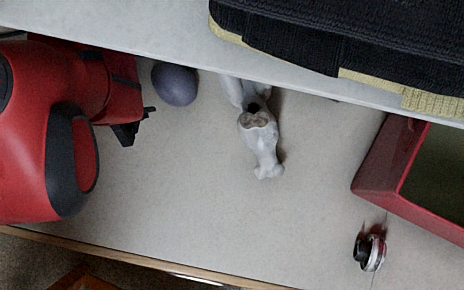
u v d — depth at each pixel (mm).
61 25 585
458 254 1137
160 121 1124
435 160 1096
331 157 1135
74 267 1988
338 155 1136
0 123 637
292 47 524
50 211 679
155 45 588
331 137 1137
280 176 1129
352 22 492
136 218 1114
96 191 1113
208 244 1117
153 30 588
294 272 1122
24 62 649
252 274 1118
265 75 591
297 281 1121
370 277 1128
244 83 1082
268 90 1065
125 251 1111
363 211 1133
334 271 1125
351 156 1137
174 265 1113
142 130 1122
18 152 654
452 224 852
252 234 1122
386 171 950
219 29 568
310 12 493
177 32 589
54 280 1983
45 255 1985
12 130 645
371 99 595
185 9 591
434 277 1133
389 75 534
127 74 883
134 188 1116
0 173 668
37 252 1984
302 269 1123
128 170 1117
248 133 1013
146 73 1127
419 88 537
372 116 1142
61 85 695
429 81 532
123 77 869
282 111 1135
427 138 1096
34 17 584
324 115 1138
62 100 699
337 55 526
